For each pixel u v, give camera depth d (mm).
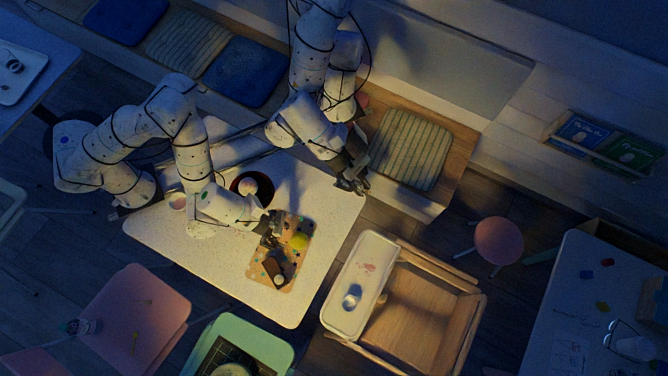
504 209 2285
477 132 1956
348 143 1924
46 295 2075
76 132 1101
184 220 1468
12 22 1792
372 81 2040
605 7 1191
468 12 1438
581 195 2055
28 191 2282
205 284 2106
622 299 1626
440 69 1678
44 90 1664
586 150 1631
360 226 2235
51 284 2095
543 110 1671
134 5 2161
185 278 2116
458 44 1525
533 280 2140
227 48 2069
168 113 901
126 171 1301
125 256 2154
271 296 1374
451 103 1874
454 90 1741
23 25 1787
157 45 2067
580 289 1638
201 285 2104
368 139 1933
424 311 1535
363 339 1314
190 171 1120
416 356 1476
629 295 1632
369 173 1954
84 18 2138
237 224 1194
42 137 2409
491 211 2279
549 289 1636
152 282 1655
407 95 1993
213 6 2180
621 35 1239
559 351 1549
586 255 1690
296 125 1023
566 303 1617
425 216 2082
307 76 1020
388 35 1664
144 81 2567
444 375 1245
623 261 1683
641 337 1465
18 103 1639
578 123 1589
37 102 1658
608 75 1376
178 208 1469
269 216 1321
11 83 1671
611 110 1497
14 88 1662
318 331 2029
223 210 1134
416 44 1629
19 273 2113
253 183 1415
